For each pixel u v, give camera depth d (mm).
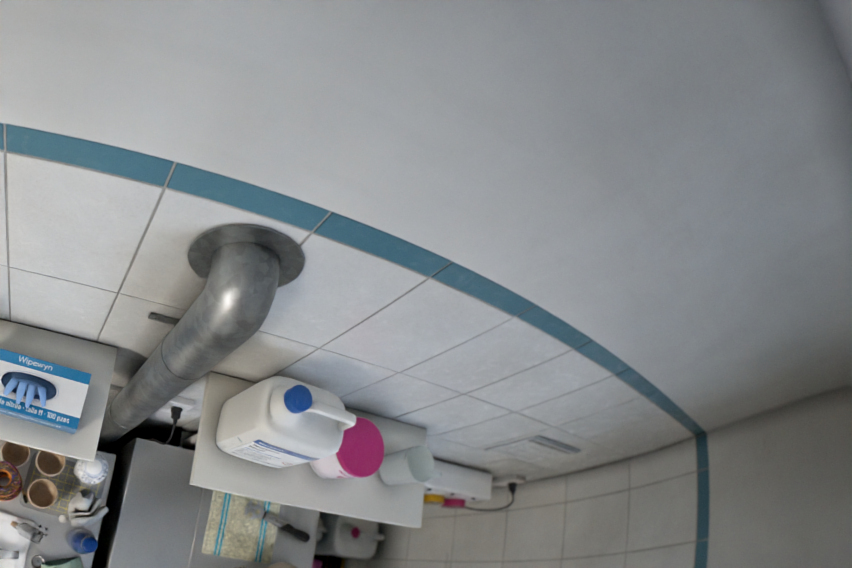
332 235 530
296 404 744
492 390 732
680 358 332
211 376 1055
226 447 968
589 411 635
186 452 1488
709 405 334
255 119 414
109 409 1329
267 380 836
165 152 496
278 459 902
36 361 995
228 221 575
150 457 1482
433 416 940
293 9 294
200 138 461
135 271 754
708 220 151
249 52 348
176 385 878
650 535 552
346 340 756
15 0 362
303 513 1425
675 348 329
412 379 809
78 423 957
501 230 397
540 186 315
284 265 615
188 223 604
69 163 557
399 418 1013
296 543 1395
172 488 1453
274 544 1395
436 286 538
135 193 577
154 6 335
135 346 1045
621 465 758
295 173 461
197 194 545
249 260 588
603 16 126
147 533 1410
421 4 237
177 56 376
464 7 216
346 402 1017
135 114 457
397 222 466
